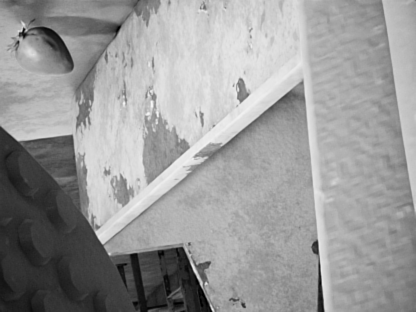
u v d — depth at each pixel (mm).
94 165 601
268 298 662
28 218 74
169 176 476
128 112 541
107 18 542
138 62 523
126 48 538
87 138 612
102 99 581
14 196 73
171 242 652
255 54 399
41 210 76
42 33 518
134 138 534
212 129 427
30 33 518
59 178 4646
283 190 682
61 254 76
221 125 418
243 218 670
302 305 667
